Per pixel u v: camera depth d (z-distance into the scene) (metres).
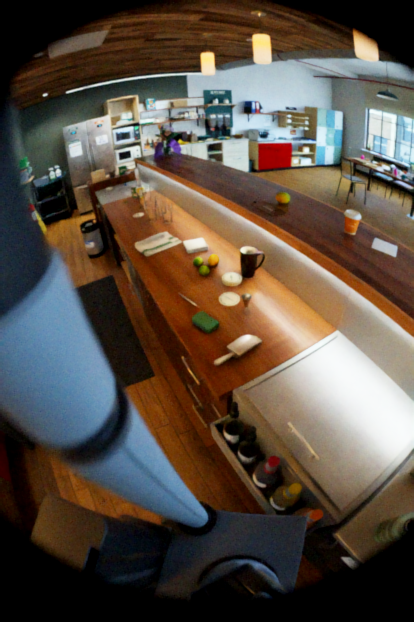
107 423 0.095
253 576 0.217
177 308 1.262
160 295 1.341
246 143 5.407
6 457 1.192
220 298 1.297
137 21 1.109
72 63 1.755
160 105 4.578
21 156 3.386
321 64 4.341
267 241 1.352
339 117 6.096
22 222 0.051
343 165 4.293
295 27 1.297
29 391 0.060
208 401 1.247
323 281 1.089
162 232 1.883
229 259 1.560
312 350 1.008
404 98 4.080
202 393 1.300
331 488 0.598
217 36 1.743
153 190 2.720
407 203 4.879
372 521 0.423
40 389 0.063
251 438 0.751
